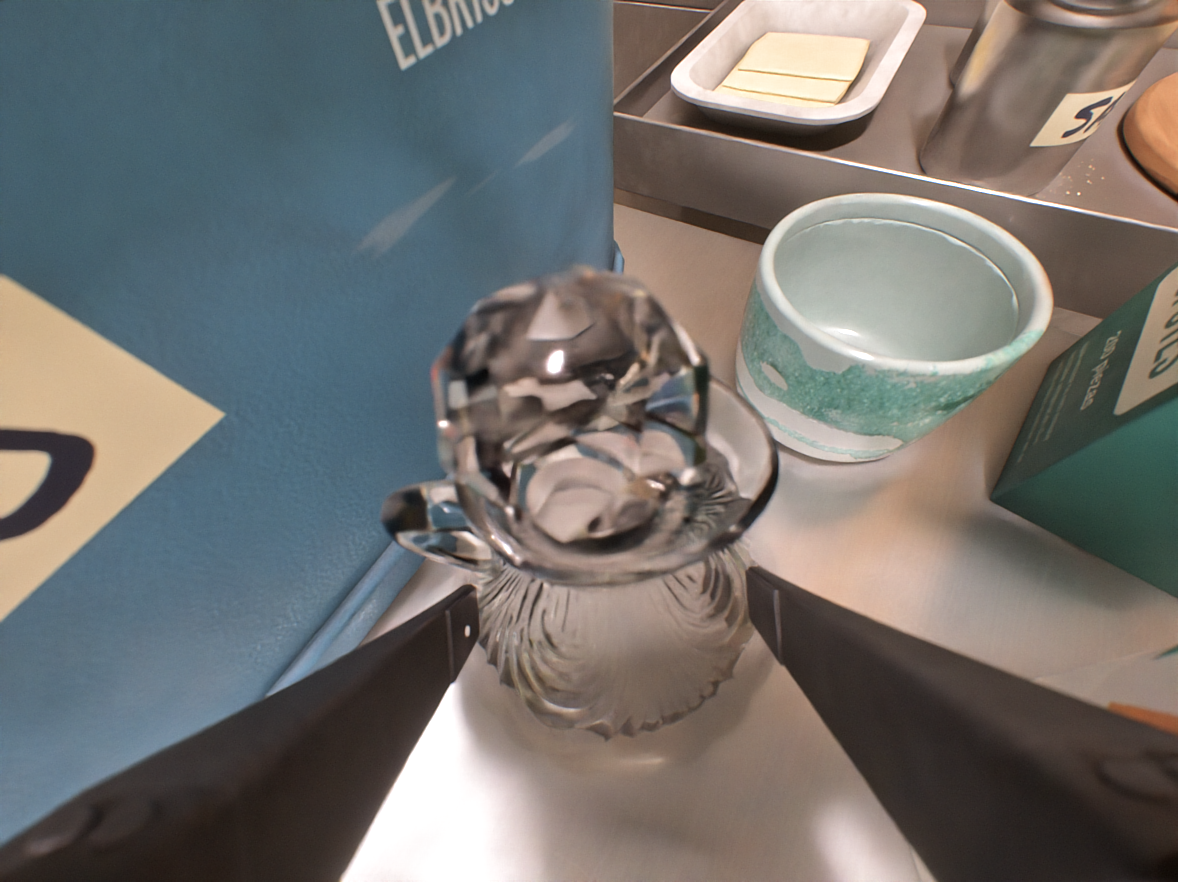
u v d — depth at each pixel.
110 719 0.092
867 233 0.173
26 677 0.076
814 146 0.286
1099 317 0.230
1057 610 0.151
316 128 0.077
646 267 0.257
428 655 0.101
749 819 0.130
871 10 0.342
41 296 0.058
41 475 0.066
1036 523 0.164
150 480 0.078
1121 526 0.144
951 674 0.062
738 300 0.237
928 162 0.255
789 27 0.367
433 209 0.105
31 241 0.055
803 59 0.324
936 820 0.058
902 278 0.180
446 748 0.146
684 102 0.331
